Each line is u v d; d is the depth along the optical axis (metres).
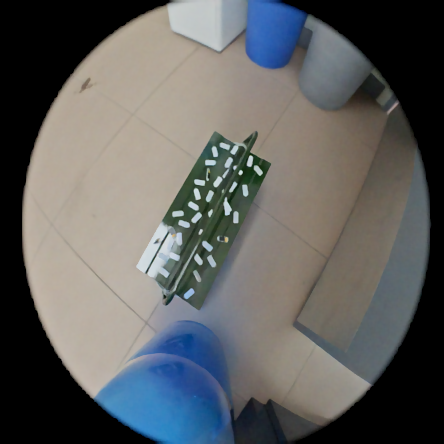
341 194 0.641
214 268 0.475
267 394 0.511
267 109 0.695
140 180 0.622
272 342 0.542
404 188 0.393
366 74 0.520
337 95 0.626
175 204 0.503
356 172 0.661
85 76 0.710
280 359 0.533
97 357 0.509
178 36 0.764
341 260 0.504
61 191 0.604
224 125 0.673
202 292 0.463
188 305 0.554
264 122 0.683
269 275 0.579
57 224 0.581
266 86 0.718
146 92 0.693
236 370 0.523
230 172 0.522
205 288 0.465
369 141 0.692
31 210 0.586
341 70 0.528
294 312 0.561
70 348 0.507
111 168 0.626
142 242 0.583
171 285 0.462
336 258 0.535
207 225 0.400
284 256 0.592
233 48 0.755
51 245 0.567
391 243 0.351
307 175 0.649
